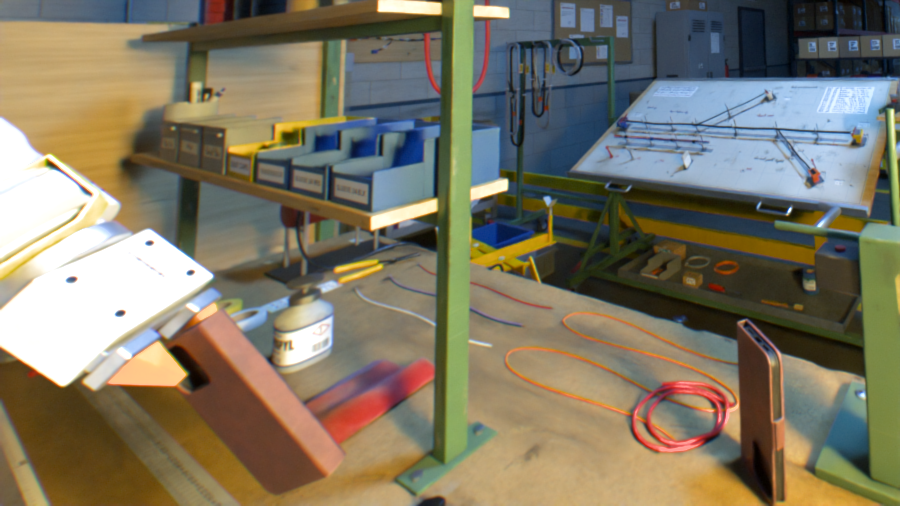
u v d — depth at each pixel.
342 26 0.762
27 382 0.758
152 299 0.373
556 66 3.348
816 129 2.324
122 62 1.093
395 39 3.702
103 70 1.069
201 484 0.560
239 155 0.756
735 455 0.578
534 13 4.866
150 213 1.113
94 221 0.373
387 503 0.530
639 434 0.606
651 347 0.796
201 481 0.564
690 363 0.752
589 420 0.641
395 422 0.649
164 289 0.384
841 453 0.562
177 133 0.899
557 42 3.455
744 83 2.895
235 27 0.777
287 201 0.650
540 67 4.885
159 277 0.387
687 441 0.591
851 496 0.520
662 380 0.715
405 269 1.126
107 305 0.350
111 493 0.554
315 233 1.371
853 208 1.814
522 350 0.799
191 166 0.856
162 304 0.375
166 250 0.406
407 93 3.779
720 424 0.627
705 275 2.561
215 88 1.219
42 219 0.336
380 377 0.731
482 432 0.621
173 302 0.384
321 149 0.789
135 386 0.740
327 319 0.800
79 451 0.616
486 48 1.937
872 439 0.527
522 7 4.748
